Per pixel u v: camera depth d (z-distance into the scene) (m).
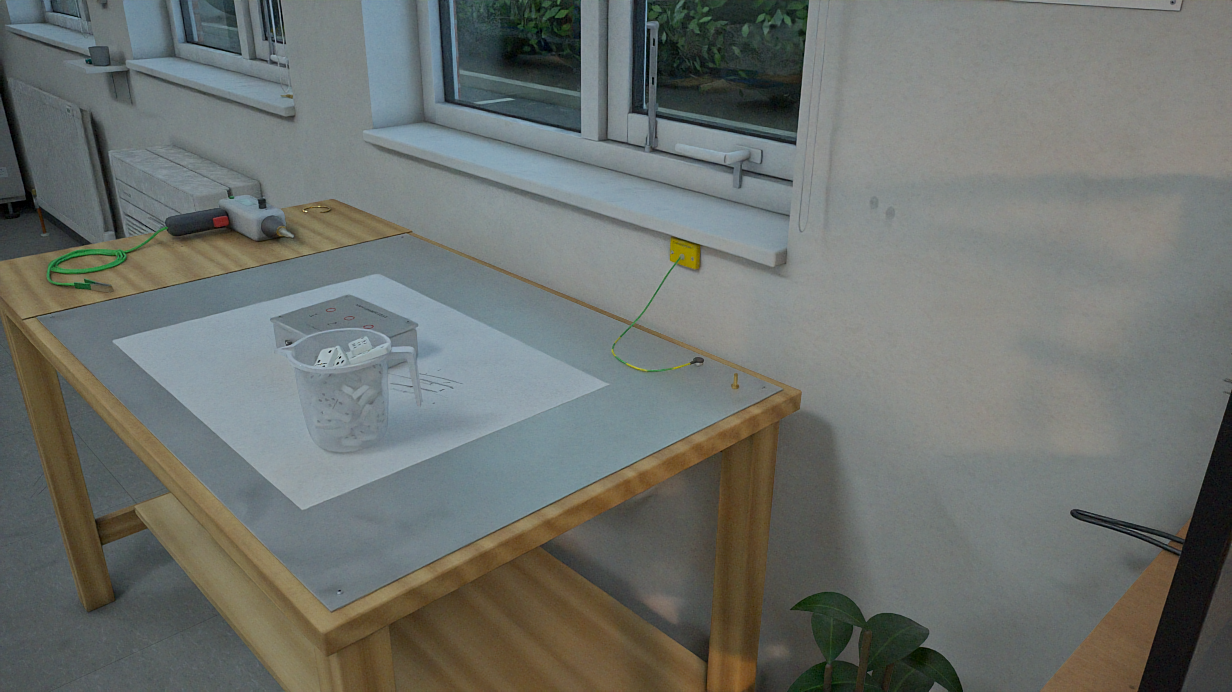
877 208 1.277
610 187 1.724
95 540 2.056
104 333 1.523
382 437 1.223
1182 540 1.026
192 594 2.156
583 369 1.421
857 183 1.288
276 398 1.320
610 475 1.151
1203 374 1.036
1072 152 1.072
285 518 1.055
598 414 1.290
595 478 1.140
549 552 2.145
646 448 1.207
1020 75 1.090
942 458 1.311
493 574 1.887
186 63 3.174
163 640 2.017
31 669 1.934
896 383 1.332
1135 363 1.086
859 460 1.419
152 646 2.000
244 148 2.768
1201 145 0.977
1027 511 1.238
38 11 4.352
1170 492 1.097
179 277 1.765
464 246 2.050
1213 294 1.007
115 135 3.631
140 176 2.917
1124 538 1.153
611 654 1.684
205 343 1.490
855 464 1.427
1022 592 1.277
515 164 1.882
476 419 1.271
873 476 1.408
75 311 1.607
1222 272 0.995
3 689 1.883
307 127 2.437
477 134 2.140
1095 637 0.892
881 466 1.392
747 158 1.605
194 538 1.985
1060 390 1.160
